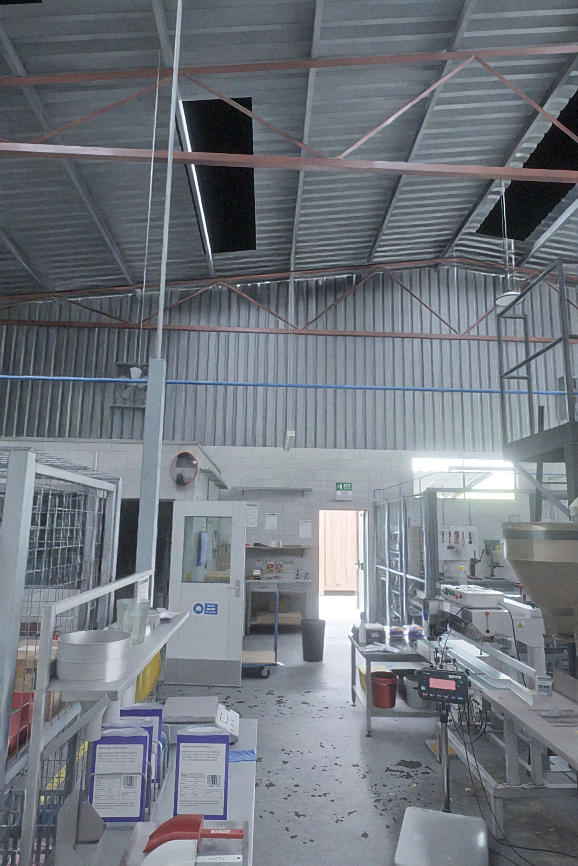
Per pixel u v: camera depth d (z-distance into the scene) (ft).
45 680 4.377
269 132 21.833
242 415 33.511
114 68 18.169
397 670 17.904
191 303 34.596
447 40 18.514
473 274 36.124
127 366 33.424
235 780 6.273
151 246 29.206
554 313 35.817
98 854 4.729
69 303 34.274
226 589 20.079
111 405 32.512
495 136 23.816
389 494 32.795
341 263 33.785
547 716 8.535
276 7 16.659
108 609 7.242
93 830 5.002
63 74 18.083
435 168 17.429
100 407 33.174
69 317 34.125
